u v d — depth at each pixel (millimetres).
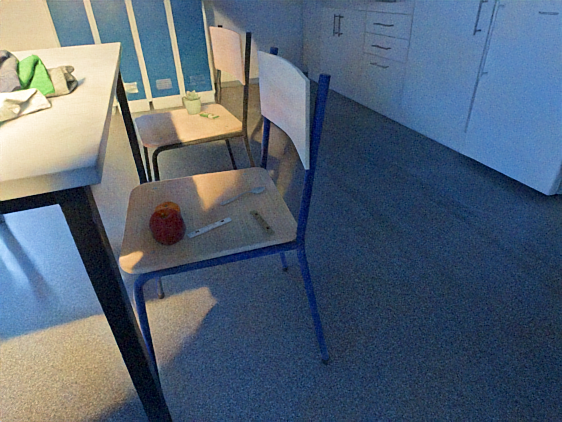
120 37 2958
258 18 3702
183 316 1213
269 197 954
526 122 1698
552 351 1040
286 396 962
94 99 773
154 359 862
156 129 1457
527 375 982
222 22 3612
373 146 2363
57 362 1083
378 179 1974
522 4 1604
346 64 3147
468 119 2043
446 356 1042
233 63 1473
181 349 1102
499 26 1727
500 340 1079
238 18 3642
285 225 840
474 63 1915
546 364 1007
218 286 1326
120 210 1818
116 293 618
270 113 978
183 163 2270
